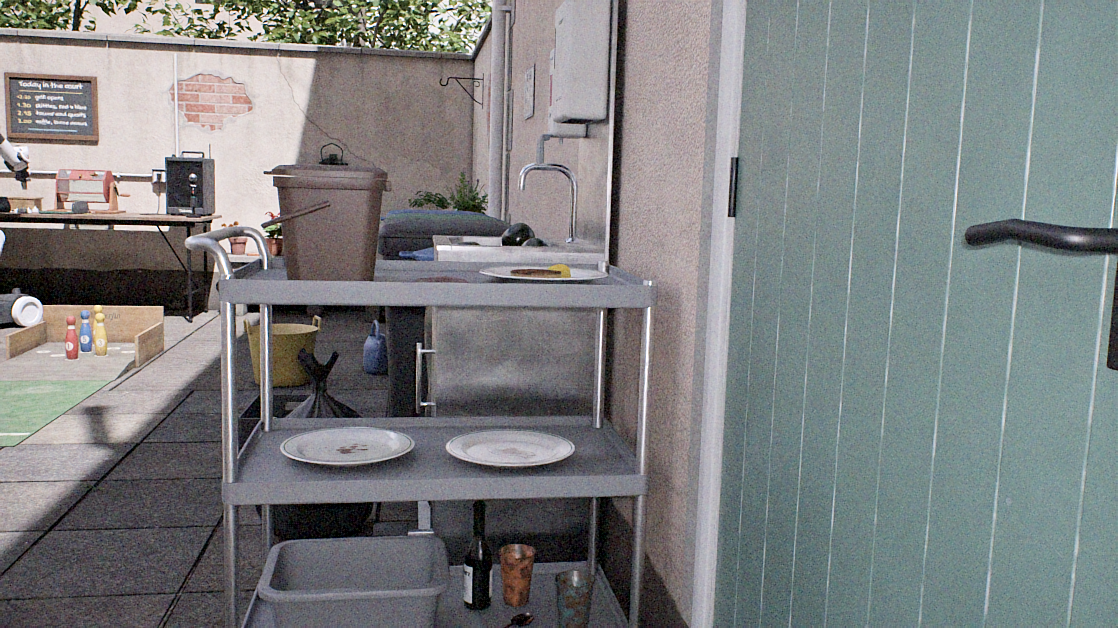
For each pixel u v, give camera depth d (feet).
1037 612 2.406
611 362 7.468
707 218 5.024
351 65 23.800
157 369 16.542
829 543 3.595
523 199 13.412
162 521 9.326
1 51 22.458
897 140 3.124
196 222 23.249
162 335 18.230
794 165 3.961
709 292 4.899
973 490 2.684
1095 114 2.221
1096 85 2.219
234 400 5.236
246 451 6.018
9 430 12.327
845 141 3.498
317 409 8.853
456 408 7.238
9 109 22.586
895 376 3.121
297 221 5.505
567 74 7.091
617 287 5.489
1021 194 2.487
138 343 16.619
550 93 8.074
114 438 12.175
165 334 20.130
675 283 5.693
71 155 23.008
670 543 5.741
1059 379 2.334
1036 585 2.411
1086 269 2.245
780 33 4.127
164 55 23.056
